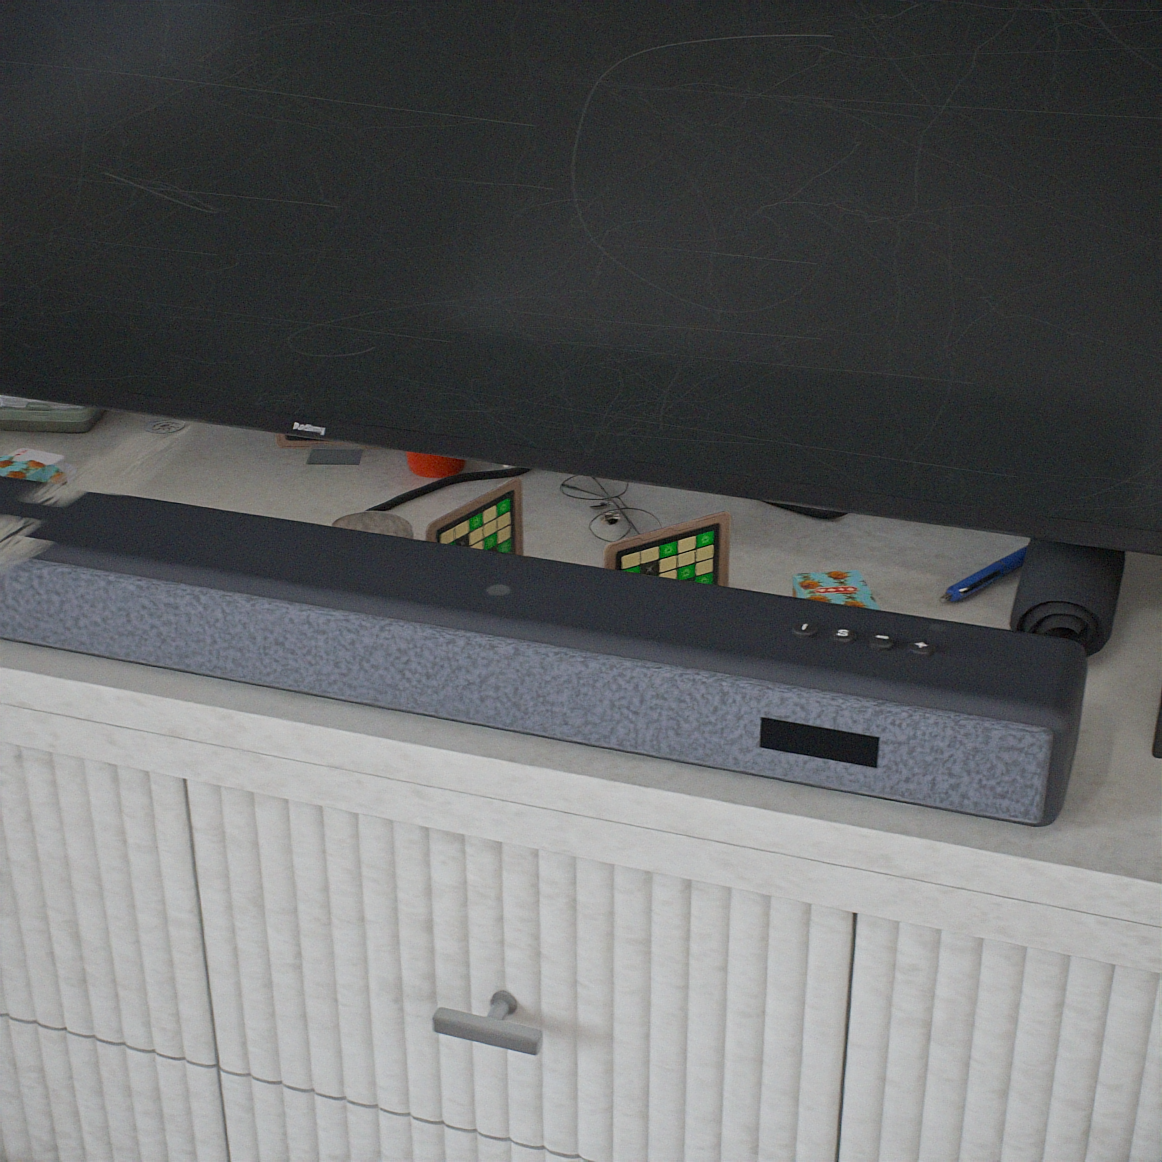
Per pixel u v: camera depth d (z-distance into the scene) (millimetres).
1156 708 1070
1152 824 971
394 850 1099
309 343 1222
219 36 1150
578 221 1126
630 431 1175
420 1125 1186
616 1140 1138
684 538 1130
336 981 1160
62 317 1277
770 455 1151
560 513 1296
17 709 1126
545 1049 1125
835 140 1055
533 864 1067
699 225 1102
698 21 1051
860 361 1106
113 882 1181
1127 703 1075
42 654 1129
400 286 1183
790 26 1036
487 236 1149
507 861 1072
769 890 1005
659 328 1139
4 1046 1284
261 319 1226
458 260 1162
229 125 1174
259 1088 1219
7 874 1211
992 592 1193
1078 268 1042
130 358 1273
